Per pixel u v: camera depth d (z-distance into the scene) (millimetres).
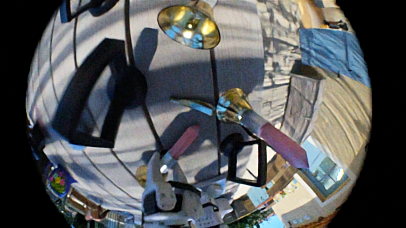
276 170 457
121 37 76
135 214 301
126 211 270
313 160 1111
